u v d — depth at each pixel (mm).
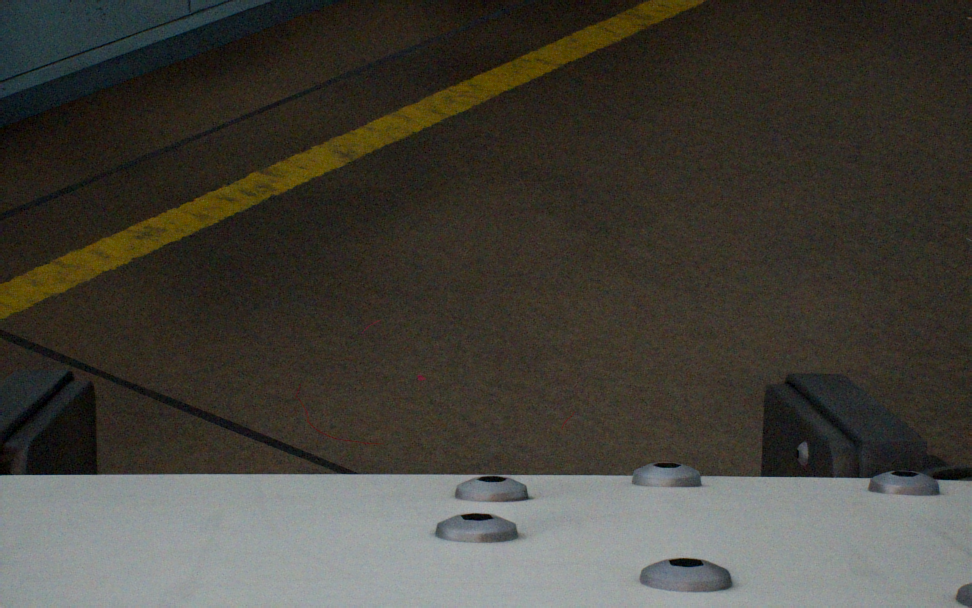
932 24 2547
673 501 127
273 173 2108
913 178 2159
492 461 1664
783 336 1859
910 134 2256
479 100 2289
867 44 2481
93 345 1797
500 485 126
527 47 2429
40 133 2169
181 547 110
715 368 1805
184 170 2106
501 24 2489
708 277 1951
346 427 1699
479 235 2007
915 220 2073
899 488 134
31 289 1879
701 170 2155
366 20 2483
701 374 1795
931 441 1716
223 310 1859
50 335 1809
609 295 1912
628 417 1730
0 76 2124
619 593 99
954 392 1786
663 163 2166
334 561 106
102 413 1703
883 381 1797
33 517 120
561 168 2146
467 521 112
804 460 190
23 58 2138
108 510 123
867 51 2461
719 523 119
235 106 2249
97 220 2002
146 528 116
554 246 1993
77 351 1787
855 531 118
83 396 206
